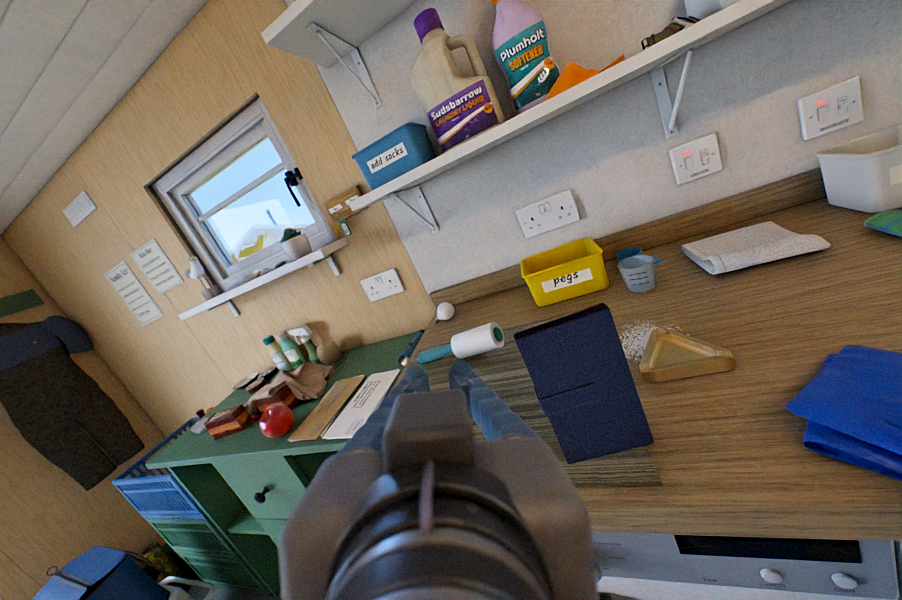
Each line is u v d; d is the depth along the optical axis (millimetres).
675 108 611
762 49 587
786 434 289
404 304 1033
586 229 789
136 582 1037
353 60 798
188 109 991
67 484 1516
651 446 331
